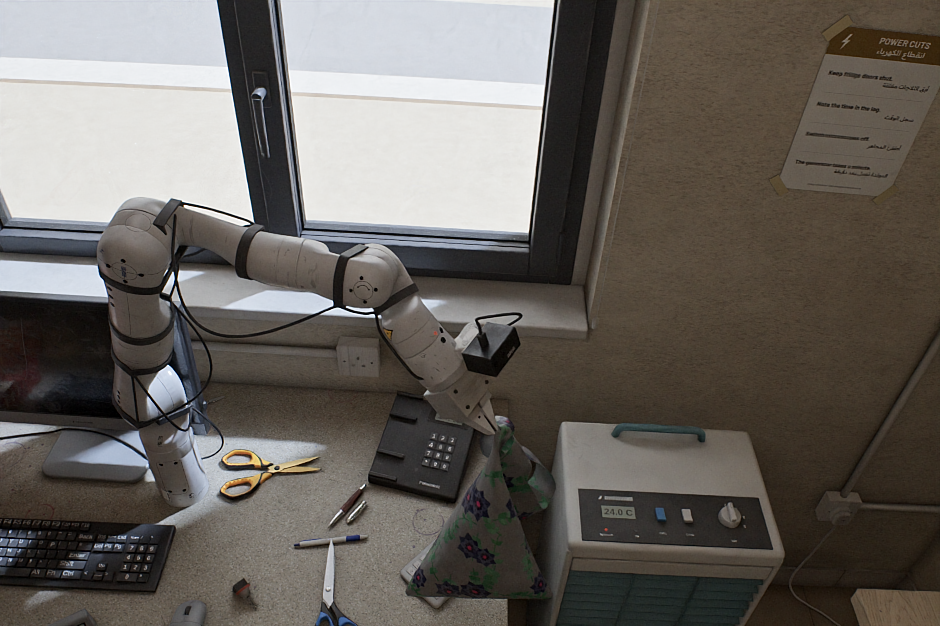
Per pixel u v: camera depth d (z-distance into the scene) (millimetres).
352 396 1723
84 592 1329
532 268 1614
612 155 1406
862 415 1741
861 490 1929
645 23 1169
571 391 1719
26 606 1302
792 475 1896
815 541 2090
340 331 1621
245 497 1502
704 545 1340
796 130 1275
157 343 1123
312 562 1401
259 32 1295
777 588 2222
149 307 1038
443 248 1588
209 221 997
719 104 1250
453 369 1028
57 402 1440
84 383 1408
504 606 1353
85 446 1560
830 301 1519
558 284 1669
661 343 1612
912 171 1317
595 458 1482
